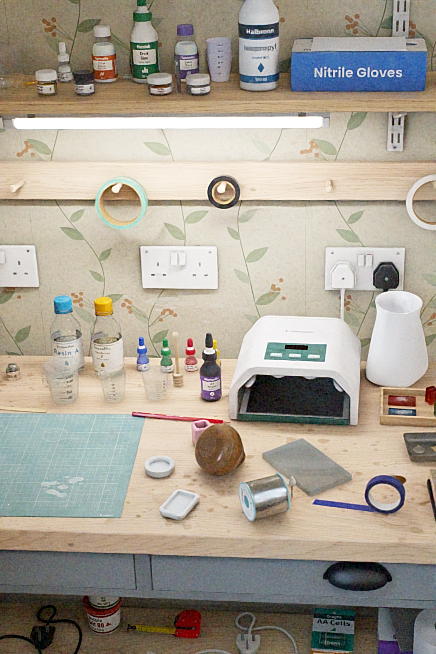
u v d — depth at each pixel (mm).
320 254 1975
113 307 2065
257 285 2015
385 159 1882
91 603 2195
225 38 1770
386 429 1790
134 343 2097
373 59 1657
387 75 1665
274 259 1988
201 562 1625
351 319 2030
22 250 2018
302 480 1663
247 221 1959
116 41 1832
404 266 1971
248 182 1906
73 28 1828
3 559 1658
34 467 1717
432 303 1999
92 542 1571
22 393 1938
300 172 1889
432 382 1928
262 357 1802
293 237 1965
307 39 1760
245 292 2024
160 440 1780
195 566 1629
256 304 2034
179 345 2089
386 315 1845
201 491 1645
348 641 2119
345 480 1660
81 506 1617
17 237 2016
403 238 1946
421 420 1789
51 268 2039
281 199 1915
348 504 1603
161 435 1794
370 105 1641
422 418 1787
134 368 2011
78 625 2242
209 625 2238
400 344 1862
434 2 1755
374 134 1864
